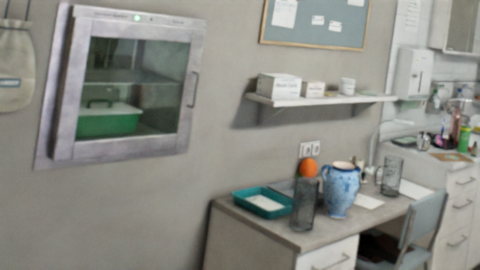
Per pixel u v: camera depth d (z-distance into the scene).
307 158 2.782
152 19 1.963
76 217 1.818
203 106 2.219
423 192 2.806
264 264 2.042
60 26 1.722
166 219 2.116
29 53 1.604
